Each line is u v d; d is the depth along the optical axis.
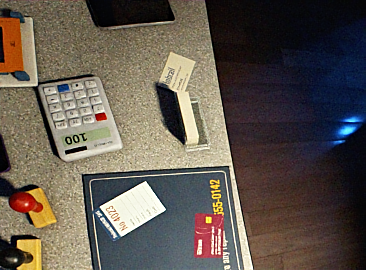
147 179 0.498
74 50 0.462
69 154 0.434
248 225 1.491
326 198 1.706
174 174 0.519
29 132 0.425
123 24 0.492
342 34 1.884
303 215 1.632
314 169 1.689
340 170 1.767
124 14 0.494
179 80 0.539
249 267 0.568
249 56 1.575
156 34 0.526
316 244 1.650
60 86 0.437
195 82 0.553
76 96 0.446
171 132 0.526
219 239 0.545
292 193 1.615
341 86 1.834
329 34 1.836
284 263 1.557
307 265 1.614
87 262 0.449
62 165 0.443
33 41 0.428
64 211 0.440
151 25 0.521
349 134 1.823
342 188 1.761
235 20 1.556
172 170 0.518
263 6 1.642
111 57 0.488
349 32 1.914
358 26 1.956
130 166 0.490
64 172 0.444
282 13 1.695
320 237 1.665
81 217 0.450
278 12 1.684
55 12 0.451
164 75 0.527
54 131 0.428
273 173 1.577
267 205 1.545
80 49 0.466
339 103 1.813
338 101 1.812
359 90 1.896
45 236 0.425
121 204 0.476
